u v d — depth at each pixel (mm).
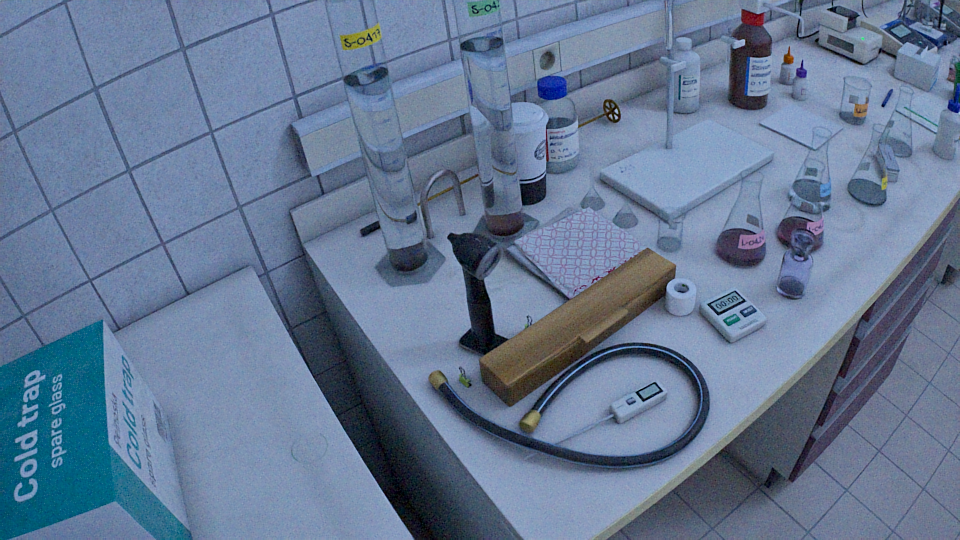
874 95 1312
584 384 804
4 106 734
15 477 532
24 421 597
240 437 806
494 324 912
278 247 1128
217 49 890
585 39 1202
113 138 865
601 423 752
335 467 754
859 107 1177
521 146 1043
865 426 1569
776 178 1091
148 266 1001
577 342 814
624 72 1357
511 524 664
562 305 857
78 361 669
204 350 950
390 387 954
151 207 955
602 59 1253
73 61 769
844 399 1248
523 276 984
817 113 1264
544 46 1161
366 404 1384
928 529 1240
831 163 1106
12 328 894
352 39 769
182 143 936
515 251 1008
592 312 838
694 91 1285
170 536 610
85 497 512
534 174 1084
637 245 986
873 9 1833
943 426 1475
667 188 1074
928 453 1425
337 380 1371
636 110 1355
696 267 941
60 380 646
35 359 682
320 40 975
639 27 1261
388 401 1046
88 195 881
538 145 1051
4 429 589
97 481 527
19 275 865
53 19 719
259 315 998
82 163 852
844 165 1096
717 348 811
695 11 1326
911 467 1412
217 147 973
